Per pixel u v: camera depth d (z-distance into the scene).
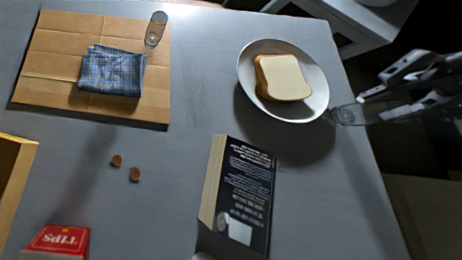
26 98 0.401
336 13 0.500
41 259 0.233
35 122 0.387
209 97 0.397
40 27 0.470
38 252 0.237
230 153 0.312
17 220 0.324
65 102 0.396
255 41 0.420
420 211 0.814
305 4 0.541
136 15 0.482
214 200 0.291
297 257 0.297
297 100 0.362
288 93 0.364
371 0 0.483
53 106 0.393
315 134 0.364
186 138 0.367
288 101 0.366
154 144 0.365
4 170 0.351
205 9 0.484
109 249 0.306
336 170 0.340
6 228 0.305
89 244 0.306
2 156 0.360
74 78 0.416
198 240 0.308
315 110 0.363
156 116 0.380
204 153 0.356
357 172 0.338
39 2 0.507
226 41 0.447
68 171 0.351
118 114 0.384
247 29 0.458
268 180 0.298
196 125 0.376
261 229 0.275
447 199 0.753
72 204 0.331
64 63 0.430
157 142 0.366
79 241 0.271
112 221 0.320
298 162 0.347
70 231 0.298
